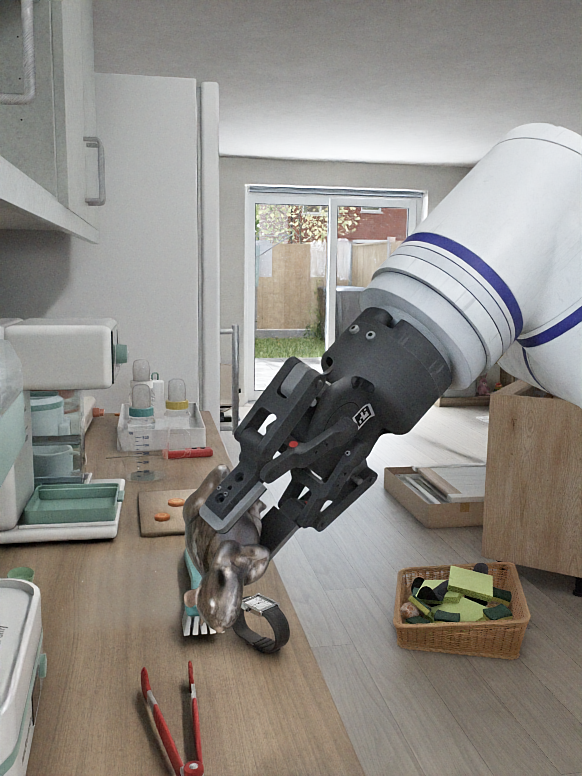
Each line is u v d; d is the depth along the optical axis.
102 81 2.028
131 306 2.136
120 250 2.106
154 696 0.723
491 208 0.463
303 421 0.447
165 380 2.188
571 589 3.127
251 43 3.346
